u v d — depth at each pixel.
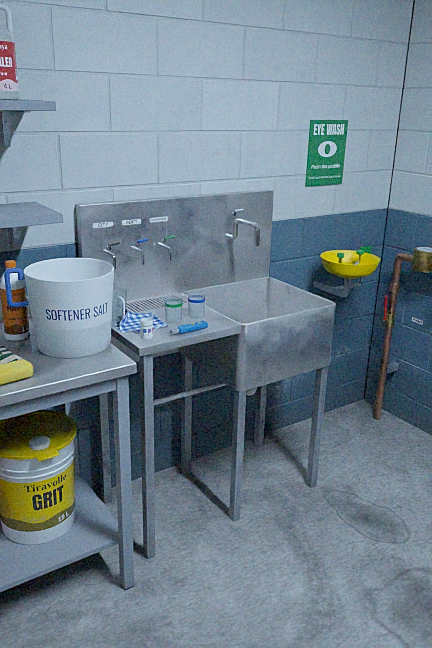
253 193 2.619
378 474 2.883
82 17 2.034
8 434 2.065
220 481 2.797
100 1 2.051
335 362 3.355
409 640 1.998
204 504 2.637
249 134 2.561
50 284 1.777
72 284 1.781
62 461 2.029
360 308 3.333
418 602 2.151
